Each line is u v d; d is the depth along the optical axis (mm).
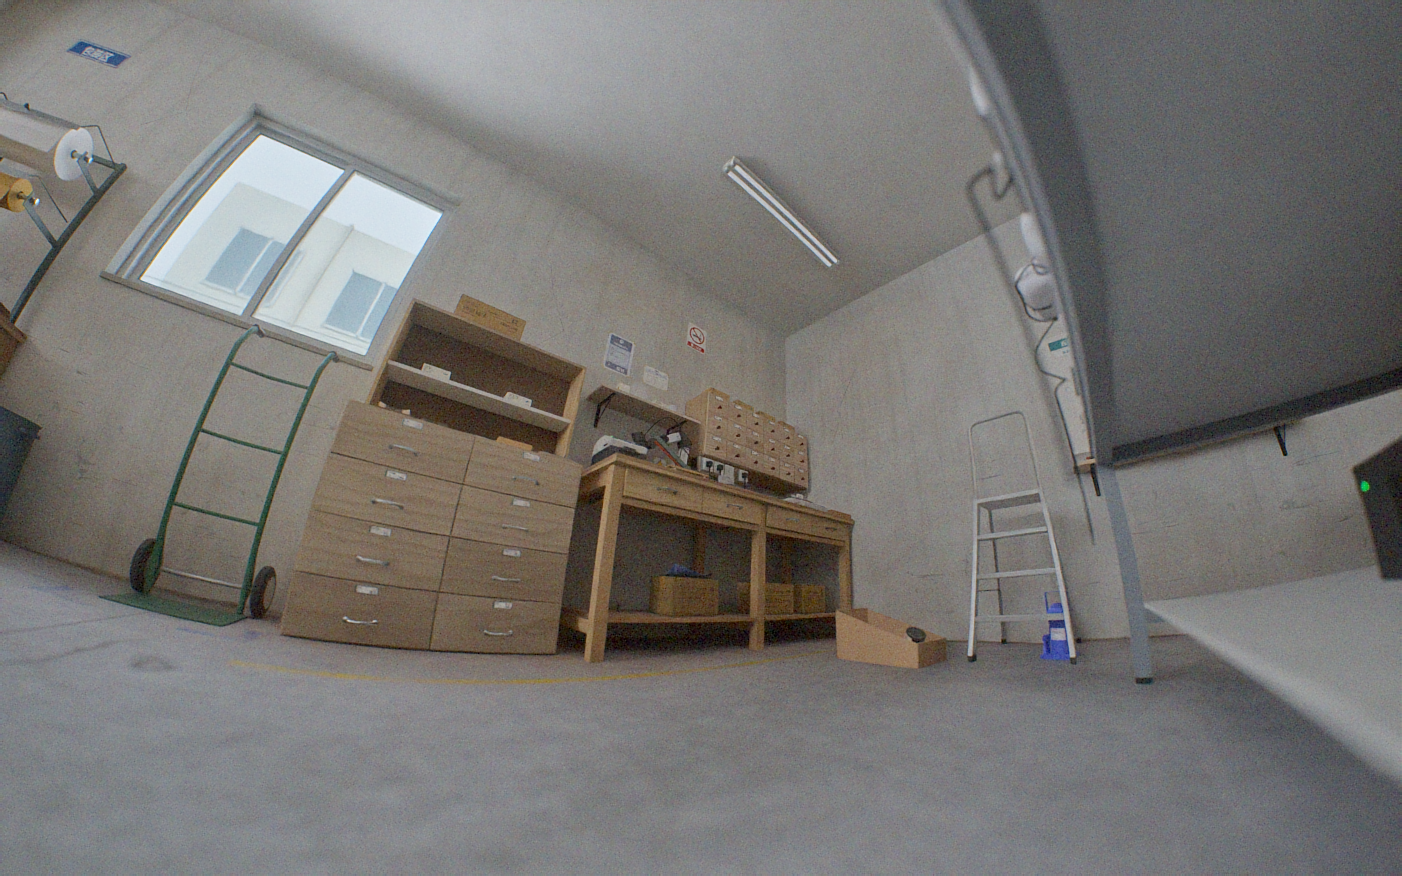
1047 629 1813
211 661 492
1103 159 304
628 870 308
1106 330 492
